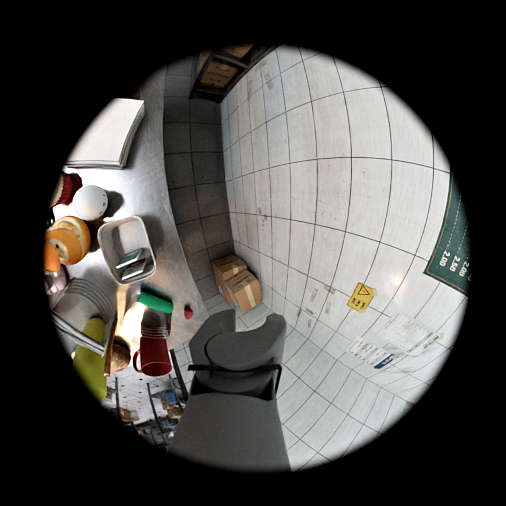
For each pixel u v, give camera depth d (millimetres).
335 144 308
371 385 385
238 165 800
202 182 900
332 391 460
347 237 435
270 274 982
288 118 373
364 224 360
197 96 466
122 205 132
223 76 314
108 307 136
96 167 69
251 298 1047
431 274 175
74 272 81
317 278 633
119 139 67
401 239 258
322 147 352
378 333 386
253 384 56
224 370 57
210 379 56
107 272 139
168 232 210
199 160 799
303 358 726
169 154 629
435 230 143
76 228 60
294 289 814
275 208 699
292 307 898
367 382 417
